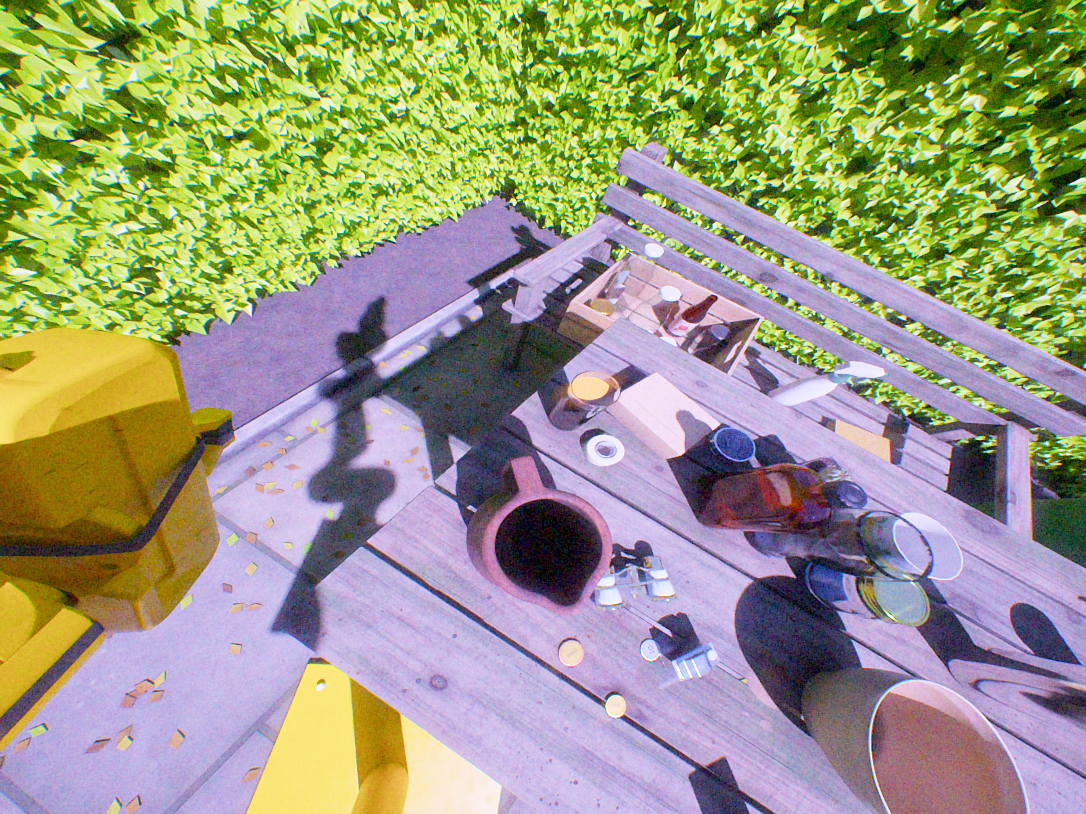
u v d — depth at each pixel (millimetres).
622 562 445
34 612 103
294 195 1048
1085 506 916
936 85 830
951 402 927
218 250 1042
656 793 344
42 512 121
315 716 807
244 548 946
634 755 355
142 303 967
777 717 394
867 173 1085
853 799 371
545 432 513
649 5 975
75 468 126
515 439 499
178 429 172
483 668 366
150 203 903
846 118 971
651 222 950
